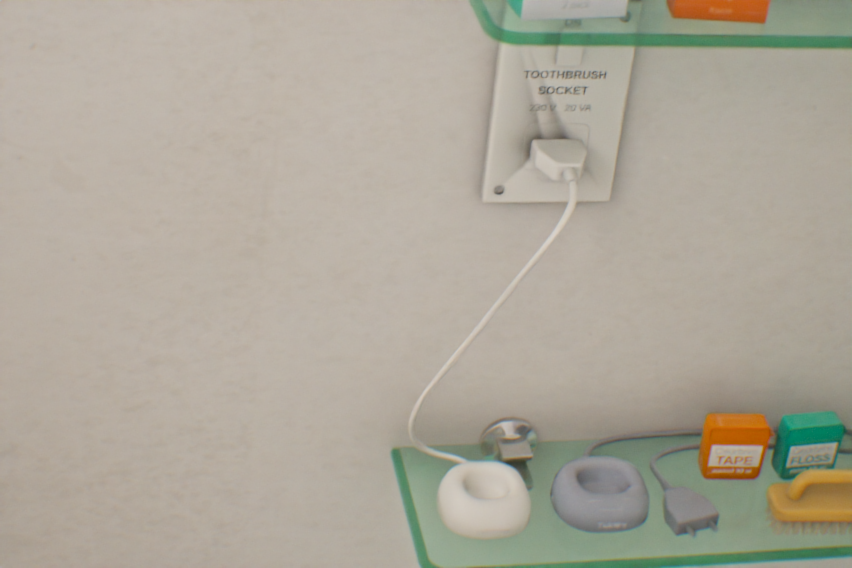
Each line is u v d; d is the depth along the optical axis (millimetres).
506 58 1166
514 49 1164
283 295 1233
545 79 1179
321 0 1133
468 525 1221
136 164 1164
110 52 1123
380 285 1244
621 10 1045
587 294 1280
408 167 1203
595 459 1274
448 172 1211
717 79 1215
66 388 1236
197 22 1124
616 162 1232
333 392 1280
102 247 1188
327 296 1240
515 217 1238
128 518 1299
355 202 1208
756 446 1296
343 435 1300
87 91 1132
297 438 1293
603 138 1209
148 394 1251
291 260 1220
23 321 1204
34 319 1205
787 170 1262
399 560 1366
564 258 1262
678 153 1238
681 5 1050
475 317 1271
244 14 1128
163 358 1239
